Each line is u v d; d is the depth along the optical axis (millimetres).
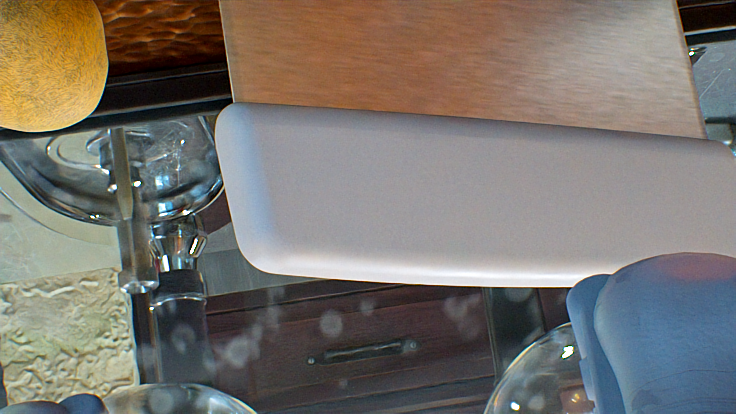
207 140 676
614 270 428
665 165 449
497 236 407
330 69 405
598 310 109
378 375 1853
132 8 519
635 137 447
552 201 421
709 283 108
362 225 386
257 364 1847
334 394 1844
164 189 723
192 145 678
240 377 1842
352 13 415
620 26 469
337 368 1850
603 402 103
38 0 457
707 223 451
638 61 468
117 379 1752
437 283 405
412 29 425
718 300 106
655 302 107
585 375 109
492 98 432
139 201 651
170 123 648
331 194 384
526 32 447
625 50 466
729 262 110
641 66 468
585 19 462
